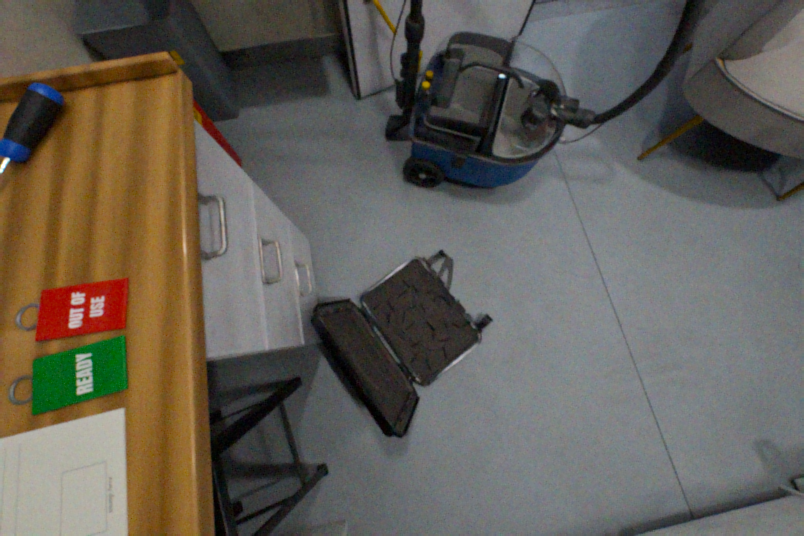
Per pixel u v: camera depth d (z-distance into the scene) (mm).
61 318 318
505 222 1178
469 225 1175
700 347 1063
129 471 287
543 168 1234
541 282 1120
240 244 547
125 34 888
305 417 1010
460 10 1127
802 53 856
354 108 1306
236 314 484
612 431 999
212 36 1202
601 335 1073
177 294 328
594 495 955
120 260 337
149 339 316
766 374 1041
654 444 989
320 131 1278
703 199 1200
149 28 886
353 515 942
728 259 1140
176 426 296
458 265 1136
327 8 1189
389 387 886
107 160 368
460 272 1130
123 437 293
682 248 1151
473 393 1028
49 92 361
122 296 323
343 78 1344
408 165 1091
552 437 995
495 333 1076
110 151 371
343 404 1020
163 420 298
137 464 288
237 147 1260
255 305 559
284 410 876
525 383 1035
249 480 966
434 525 936
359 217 1183
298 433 998
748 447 986
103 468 286
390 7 997
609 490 958
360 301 1078
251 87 1333
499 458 980
